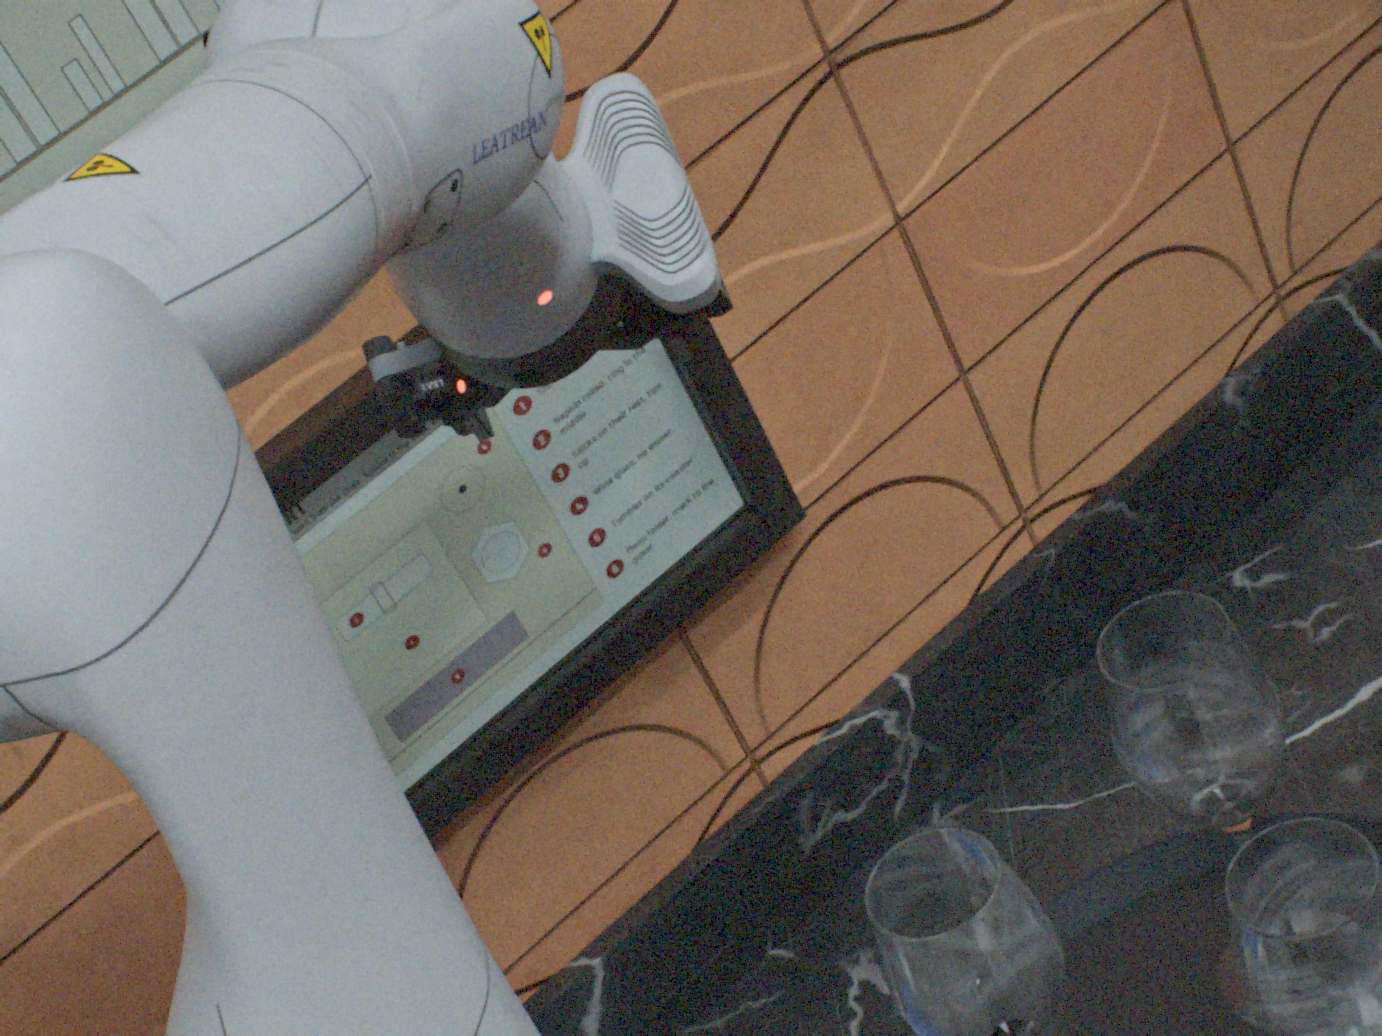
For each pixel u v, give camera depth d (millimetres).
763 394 1250
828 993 1323
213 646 490
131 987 1154
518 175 771
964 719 1386
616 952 1295
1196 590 1436
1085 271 1348
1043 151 1303
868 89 1225
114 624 468
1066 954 1277
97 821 1115
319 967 530
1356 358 1472
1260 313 1437
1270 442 1454
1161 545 1430
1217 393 1426
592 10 1122
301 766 517
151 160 622
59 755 1094
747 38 1175
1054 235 1327
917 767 1377
